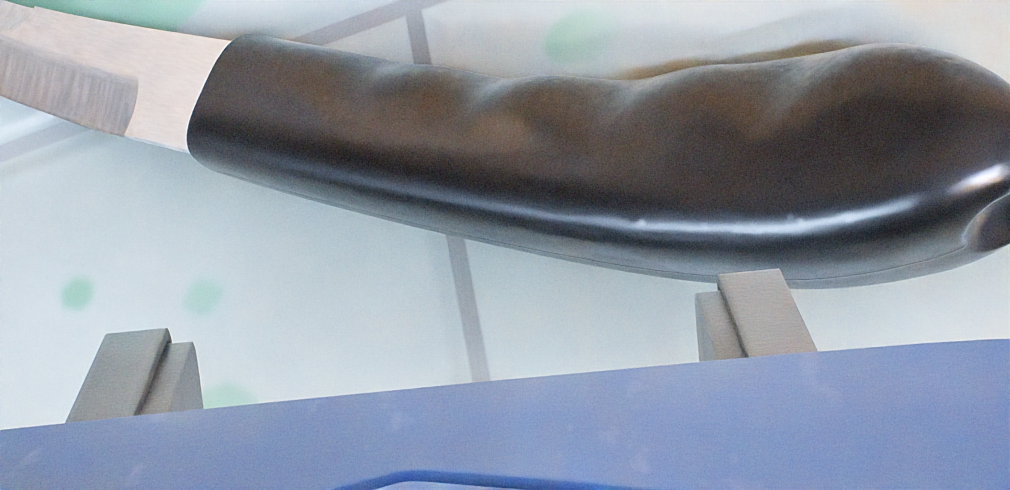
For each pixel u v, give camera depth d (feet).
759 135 1.263
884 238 1.236
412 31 1.437
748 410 0.526
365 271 1.426
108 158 1.503
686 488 0.484
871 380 0.539
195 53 1.455
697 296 0.791
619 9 1.390
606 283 1.369
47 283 1.506
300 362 1.433
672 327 1.351
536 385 0.555
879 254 1.245
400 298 1.415
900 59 1.248
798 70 1.281
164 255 1.478
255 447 0.531
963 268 1.295
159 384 0.756
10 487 0.523
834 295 1.320
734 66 1.295
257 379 1.442
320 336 1.431
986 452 0.493
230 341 1.453
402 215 1.366
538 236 1.320
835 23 1.341
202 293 1.464
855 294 1.315
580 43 1.396
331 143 1.373
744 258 1.267
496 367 1.387
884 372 0.543
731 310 0.758
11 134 1.532
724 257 1.272
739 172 1.262
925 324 1.299
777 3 1.355
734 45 1.361
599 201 1.295
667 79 1.304
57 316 1.500
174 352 0.787
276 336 1.442
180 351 0.787
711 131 1.275
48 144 1.521
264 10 1.477
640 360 1.355
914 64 1.243
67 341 1.495
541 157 1.315
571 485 0.492
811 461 0.494
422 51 1.433
